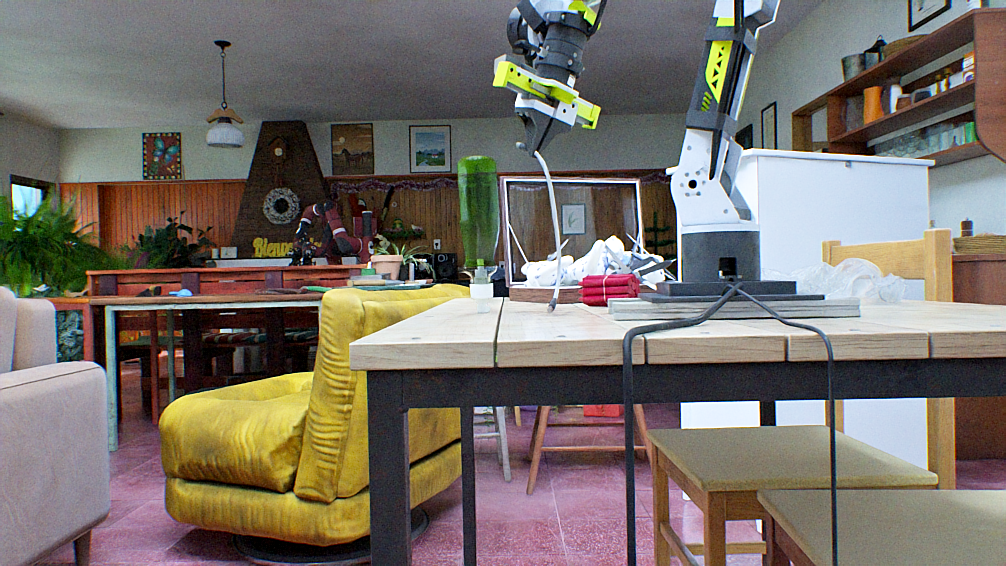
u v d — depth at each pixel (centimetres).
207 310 429.8
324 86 698.6
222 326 429.6
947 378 62.1
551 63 98.4
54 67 618.3
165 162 858.3
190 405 210.0
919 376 62.1
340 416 185.2
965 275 300.5
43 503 174.9
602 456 320.4
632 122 852.5
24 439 168.0
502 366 61.5
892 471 128.3
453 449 243.6
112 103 745.8
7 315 188.3
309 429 189.2
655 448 164.3
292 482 195.8
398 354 61.5
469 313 106.2
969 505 109.2
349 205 869.5
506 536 224.8
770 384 62.3
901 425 244.4
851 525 101.9
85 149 860.3
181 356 797.5
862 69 426.0
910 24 396.0
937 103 348.1
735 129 90.1
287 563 202.7
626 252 155.7
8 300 189.0
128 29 530.1
